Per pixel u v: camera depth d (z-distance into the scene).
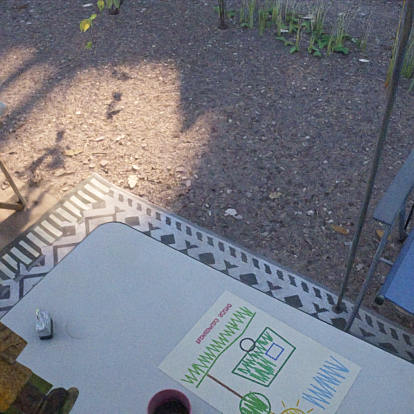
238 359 0.878
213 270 1.025
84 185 2.211
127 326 0.933
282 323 0.928
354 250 1.504
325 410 0.803
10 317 0.949
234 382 0.846
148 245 1.077
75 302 0.974
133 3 3.739
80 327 0.932
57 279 1.015
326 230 2.018
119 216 2.097
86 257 1.057
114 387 0.844
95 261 1.048
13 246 1.955
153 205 2.142
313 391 0.829
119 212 2.114
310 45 3.070
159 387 0.843
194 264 1.037
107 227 1.118
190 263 1.039
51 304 0.971
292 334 0.911
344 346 0.890
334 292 1.795
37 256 1.949
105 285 1.003
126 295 0.984
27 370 0.415
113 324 0.937
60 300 0.978
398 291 1.255
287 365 0.866
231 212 2.105
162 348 0.898
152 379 0.854
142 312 0.955
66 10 3.697
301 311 0.948
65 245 1.987
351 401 0.813
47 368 0.870
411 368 0.851
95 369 0.869
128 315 0.951
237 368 0.865
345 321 1.701
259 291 0.984
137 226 2.054
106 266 1.038
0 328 0.398
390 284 1.266
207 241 1.985
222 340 0.906
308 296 1.787
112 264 1.042
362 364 0.862
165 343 0.906
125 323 0.938
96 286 1.001
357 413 0.798
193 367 0.869
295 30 3.297
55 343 0.908
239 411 0.808
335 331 0.913
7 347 0.398
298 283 1.828
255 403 0.817
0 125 1.844
